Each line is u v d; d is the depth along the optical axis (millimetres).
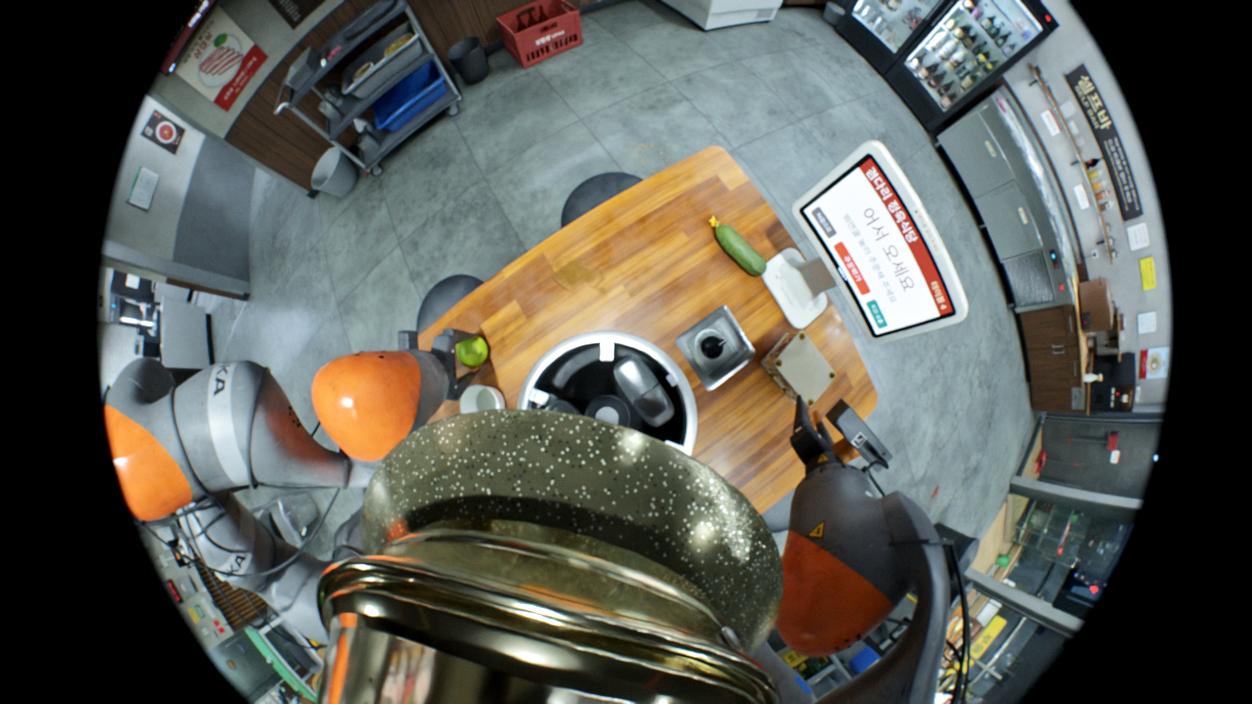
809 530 220
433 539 72
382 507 100
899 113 1620
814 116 1542
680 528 102
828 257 461
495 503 96
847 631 124
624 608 59
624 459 113
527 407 629
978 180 1314
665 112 1490
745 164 1474
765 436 637
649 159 1455
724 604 93
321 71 572
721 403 641
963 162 1373
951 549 119
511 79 1493
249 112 472
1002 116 775
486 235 1390
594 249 663
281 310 1295
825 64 1620
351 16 598
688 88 1517
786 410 644
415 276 1359
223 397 104
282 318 1290
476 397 619
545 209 1411
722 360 701
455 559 61
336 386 210
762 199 690
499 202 1409
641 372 809
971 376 1423
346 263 1349
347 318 1320
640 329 650
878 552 151
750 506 118
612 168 1443
